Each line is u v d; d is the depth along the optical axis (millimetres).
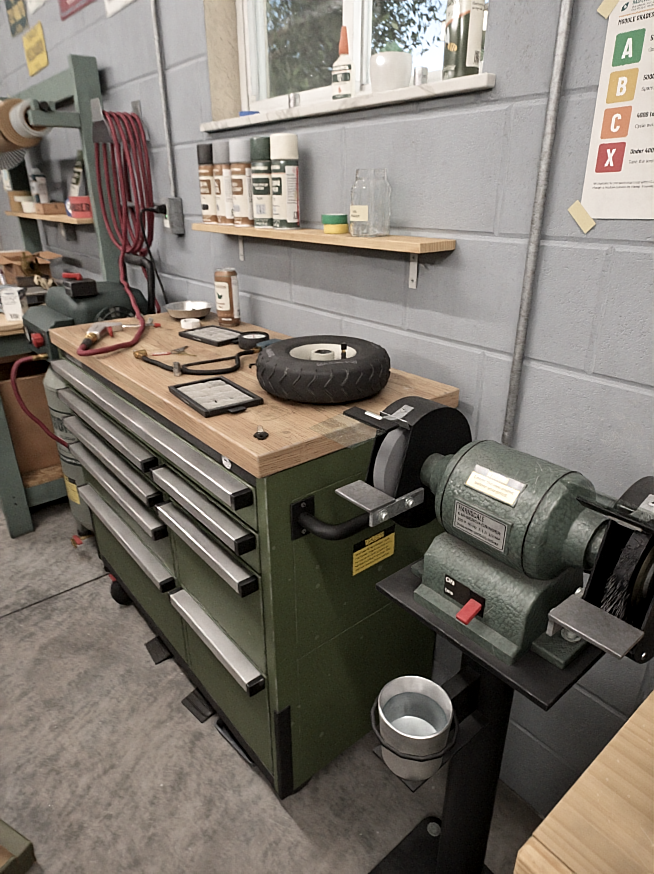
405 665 1307
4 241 3915
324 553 999
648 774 419
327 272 1355
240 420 958
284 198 1292
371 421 694
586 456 959
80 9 2028
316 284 1399
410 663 1319
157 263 2083
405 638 1269
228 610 1114
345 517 1004
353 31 1239
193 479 1078
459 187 1014
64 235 2694
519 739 1262
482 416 1108
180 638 1422
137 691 1595
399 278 1181
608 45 774
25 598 1962
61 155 2578
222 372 1192
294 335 1528
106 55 1964
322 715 1153
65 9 2119
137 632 1807
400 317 1208
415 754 658
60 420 1910
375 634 1185
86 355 1297
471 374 1102
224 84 1561
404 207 1122
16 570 2107
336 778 1355
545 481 613
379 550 1100
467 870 917
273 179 1288
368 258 1236
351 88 1179
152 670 1664
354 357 1027
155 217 1997
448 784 883
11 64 2792
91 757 1412
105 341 1462
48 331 1718
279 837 1234
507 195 947
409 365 1225
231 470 941
